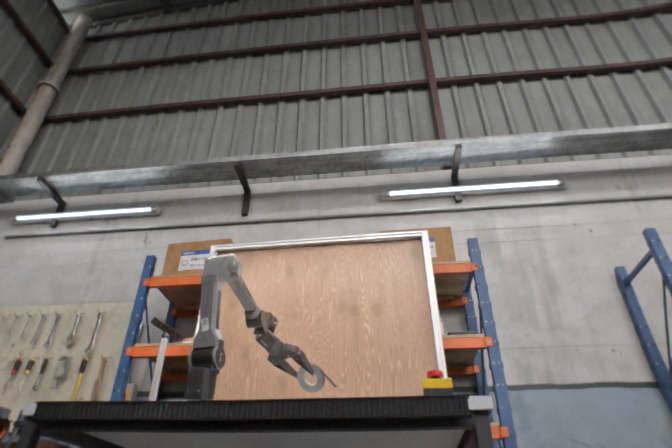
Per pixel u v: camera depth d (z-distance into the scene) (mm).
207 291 1336
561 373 2545
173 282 2661
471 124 4028
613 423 2375
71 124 4758
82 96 4983
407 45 4752
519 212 3159
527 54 4443
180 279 2667
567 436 2368
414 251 2370
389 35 4757
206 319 1300
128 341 2486
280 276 2412
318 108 4401
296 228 3329
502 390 2101
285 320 2270
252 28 5244
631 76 4104
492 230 3109
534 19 4732
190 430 1110
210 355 1243
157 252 3372
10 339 3091
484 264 2978
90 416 1121
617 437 2340
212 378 1227
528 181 3292
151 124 4588
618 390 2457
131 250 3414
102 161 4384
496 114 4055
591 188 3189
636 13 4488
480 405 1027
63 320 3121
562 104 4022
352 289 2305
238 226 3408
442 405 1012
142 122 4609
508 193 3257
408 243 2402
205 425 1107
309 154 3265
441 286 2709
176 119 4537
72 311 3152
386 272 2328
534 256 2962
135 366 2902
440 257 2597
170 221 3519
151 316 3085
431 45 4702
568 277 2852
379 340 2140
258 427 1086
